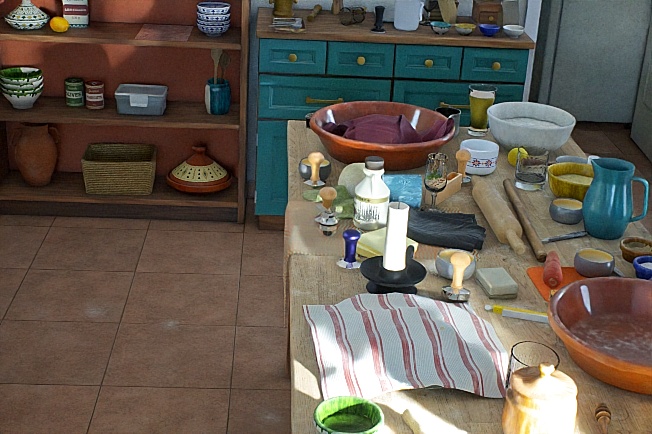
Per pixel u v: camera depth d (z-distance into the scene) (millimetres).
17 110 4276
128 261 4037
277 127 4142
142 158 4572
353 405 1627
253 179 4690
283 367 3368
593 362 1752
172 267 4008
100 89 4316
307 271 2125
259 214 4288
